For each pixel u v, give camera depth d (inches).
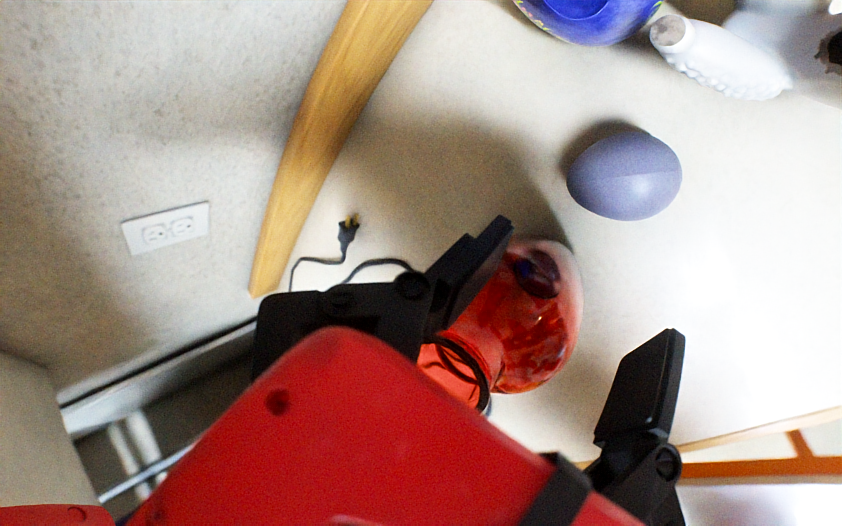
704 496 9.08
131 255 11.05
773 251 4.63
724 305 5.85
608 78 6.28
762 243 4.80
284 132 12.06
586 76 6.64
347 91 10.76
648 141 5.01
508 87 8.25
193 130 8.64
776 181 4.21
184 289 17.09
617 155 5.38
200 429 31.48
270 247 18.40
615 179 5.49
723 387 6.16
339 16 8.23
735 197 5.05
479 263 3.41
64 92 4.29
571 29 4.53
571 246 8.72
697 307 6.44
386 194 13.23
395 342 2.79
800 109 3.38
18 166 4.47
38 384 9.54
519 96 8.15
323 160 14.10
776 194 4.29
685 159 5.69
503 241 3.78
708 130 5.04
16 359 8.43
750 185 4.70
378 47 9.43
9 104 3.43
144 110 6.56
